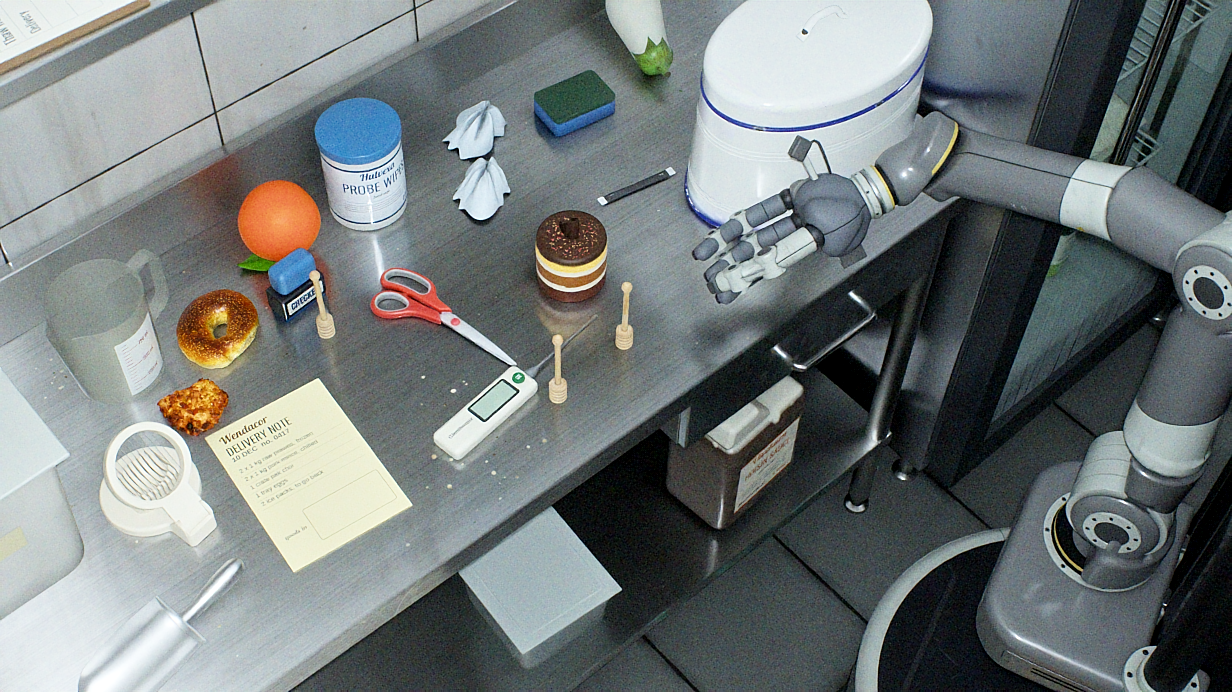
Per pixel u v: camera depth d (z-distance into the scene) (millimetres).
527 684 2197
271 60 1830
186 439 1704
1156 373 1576
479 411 1709
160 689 1514
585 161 1984
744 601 2538
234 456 1688
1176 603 1721
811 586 2557
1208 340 1488
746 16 1835
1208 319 1467
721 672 2457
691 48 2125
